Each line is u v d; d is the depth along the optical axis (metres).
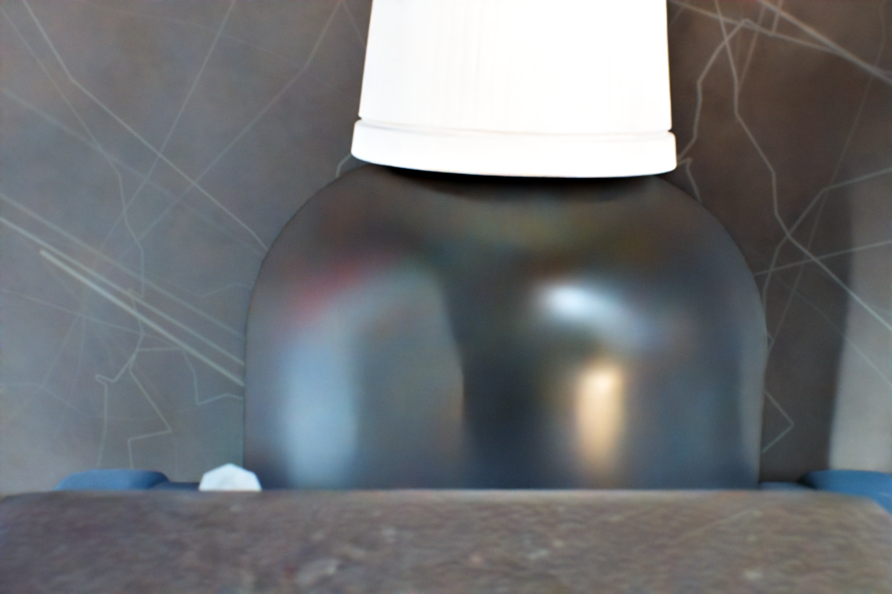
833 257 0.139
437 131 0.116
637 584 0.053
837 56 0.131
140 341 0.155
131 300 0.153
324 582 0.053
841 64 0.132
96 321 0.155
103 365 0.157
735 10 0.131
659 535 0.056
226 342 0.153
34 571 0.054
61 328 0.156
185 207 0.148
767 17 0.131
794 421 0.147
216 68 0.141
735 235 0.140
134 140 0.145
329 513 0.058
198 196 0.147
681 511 0.057
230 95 0.142
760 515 0.057
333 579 0.054
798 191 0.137
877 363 0.143
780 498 0.058
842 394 0.145
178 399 0.157
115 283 0.152
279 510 0.058
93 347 0.156
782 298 0.142
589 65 0.115
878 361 0.143
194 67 0.141
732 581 0.053
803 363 0.144
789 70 0.133
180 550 0.055
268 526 0.057
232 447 0.158
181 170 0.146
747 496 0.059
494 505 0.058
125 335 0.155
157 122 0.144
